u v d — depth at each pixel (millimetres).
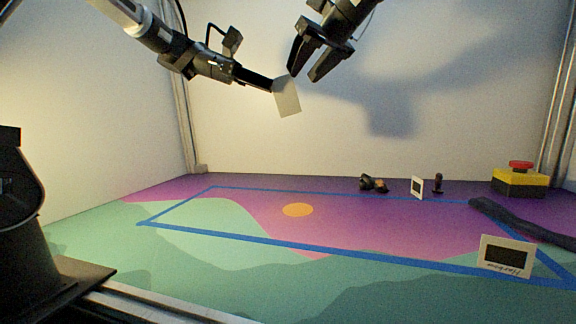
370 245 346
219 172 881
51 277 240
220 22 735
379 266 298
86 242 406
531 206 441
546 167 521
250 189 649
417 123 620
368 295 252
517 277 265
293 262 317
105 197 605
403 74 602
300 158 761
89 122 566
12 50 438
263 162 813
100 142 591
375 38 603
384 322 219
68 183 527
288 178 740
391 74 611
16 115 445
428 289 256
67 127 523
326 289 265
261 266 312
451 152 610
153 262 336
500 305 230
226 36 428
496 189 528
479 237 349
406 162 654
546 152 521
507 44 519
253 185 686
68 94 524
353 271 292
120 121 640
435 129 609
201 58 431
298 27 335
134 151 682
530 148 552
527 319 214
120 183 643
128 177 666
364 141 678
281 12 665
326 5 363
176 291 275
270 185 676
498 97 548
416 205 477
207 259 335
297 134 743
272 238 382
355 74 641
